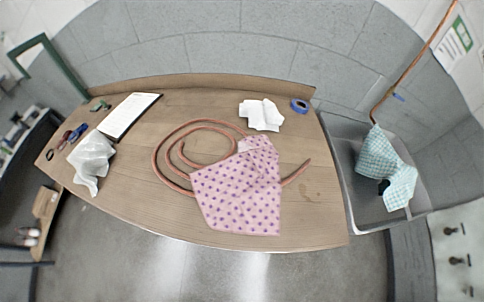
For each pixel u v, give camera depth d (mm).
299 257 813
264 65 418
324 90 456
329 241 212
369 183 437
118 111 412
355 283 605
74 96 528
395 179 248
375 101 415
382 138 365
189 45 366
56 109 629
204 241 216
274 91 491
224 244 215
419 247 381
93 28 227
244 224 236
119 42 314
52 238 541
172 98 468
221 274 744
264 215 247
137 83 484
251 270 768
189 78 472
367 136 439
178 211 244
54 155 285
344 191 284
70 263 494
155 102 452
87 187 243
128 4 202
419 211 262
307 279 702
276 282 709
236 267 780
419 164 578
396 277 454
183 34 330
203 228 230
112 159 301
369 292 515
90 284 465
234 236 224
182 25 300
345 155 521
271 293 659
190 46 369
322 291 625
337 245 205
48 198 569
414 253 402
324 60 349
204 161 315
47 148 301
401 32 149
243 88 499
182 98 466
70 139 311
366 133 486
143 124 384
